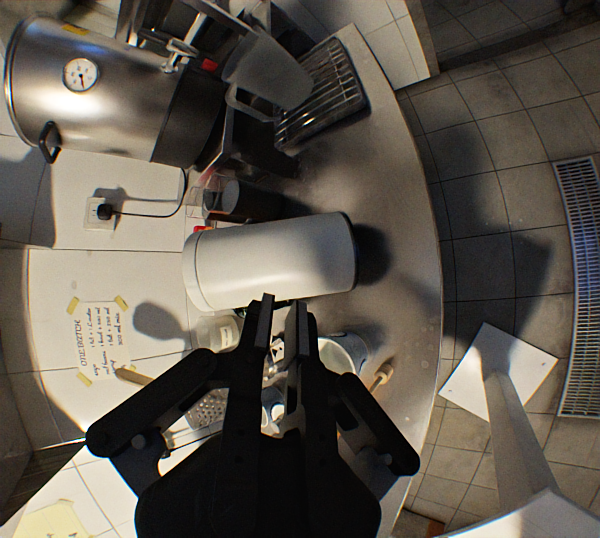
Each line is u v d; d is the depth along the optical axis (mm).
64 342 265
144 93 200
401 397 208
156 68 193
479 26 382
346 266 194
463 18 420
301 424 56
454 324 728
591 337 241
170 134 278
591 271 278
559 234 371
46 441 153
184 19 387
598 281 239
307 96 297
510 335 517
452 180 730
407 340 213
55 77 93
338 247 192
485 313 625
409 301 215
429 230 199
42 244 248
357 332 263
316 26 509
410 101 817
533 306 457
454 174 719
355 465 56
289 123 357
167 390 52
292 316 109
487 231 628
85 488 165
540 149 384
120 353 370
